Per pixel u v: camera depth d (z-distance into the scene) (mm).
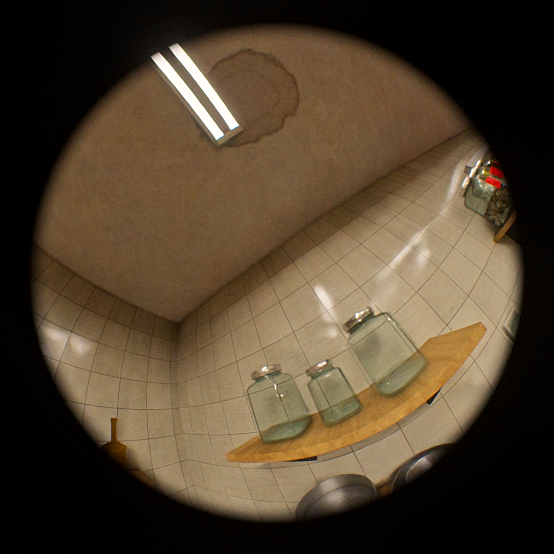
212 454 285
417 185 504
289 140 424
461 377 129
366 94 293
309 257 636
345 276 499
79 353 208
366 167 600
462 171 334
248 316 624
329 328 430
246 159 433
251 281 742
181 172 372
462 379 124
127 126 170
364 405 184
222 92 229
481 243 210
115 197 293
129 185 301
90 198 228
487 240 191
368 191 675
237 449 173
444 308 249
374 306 388
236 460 140
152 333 655
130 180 293
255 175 489
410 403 102
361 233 558
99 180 218
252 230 661
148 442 220
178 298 754
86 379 182
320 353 398
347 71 211
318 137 438
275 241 757
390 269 415
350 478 115
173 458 236
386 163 606
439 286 285
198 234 564
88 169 167
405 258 399
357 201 676
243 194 527
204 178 424
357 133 447
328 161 531
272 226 686
